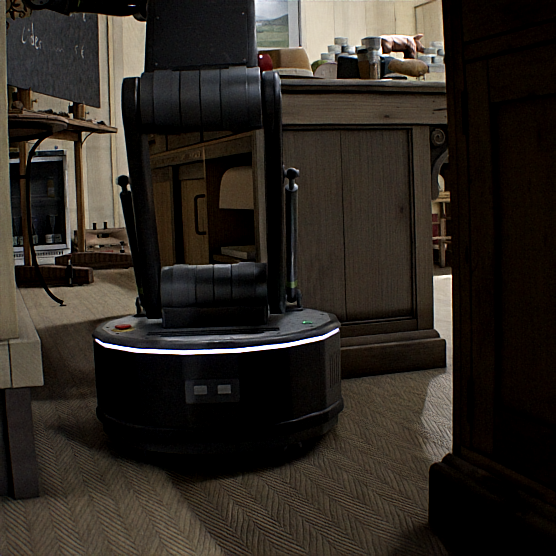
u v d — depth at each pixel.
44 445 1.909
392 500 1.505
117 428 1.764
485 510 1.227
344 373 2.486
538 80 1.090
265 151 1.683
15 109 4.773
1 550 1.319
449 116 1.311
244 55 1.652
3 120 1.531
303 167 2.439
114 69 7.186
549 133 1.092
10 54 4.899
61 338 3.356
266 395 1.696
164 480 1.660
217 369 1.670
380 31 7.864
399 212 2.537
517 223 1.179
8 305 1.561
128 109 1.622
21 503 1.536
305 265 2.464
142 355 1.699
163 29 1.678
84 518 1.462
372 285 2.530
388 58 2.724
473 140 1.253
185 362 1.668
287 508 1.491
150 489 1.609
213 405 1.677
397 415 2.070
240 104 1.613
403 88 2.459
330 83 2.387
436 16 7.586
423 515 1.425
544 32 1.065
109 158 7.238
